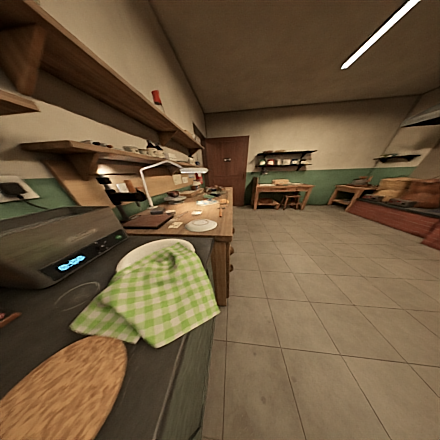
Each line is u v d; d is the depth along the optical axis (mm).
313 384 553
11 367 158
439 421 464
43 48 325
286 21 1005
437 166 1898
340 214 2608
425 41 1203
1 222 289
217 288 747
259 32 1078
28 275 237
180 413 243
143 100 565
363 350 651
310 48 1234
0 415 123
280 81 1676
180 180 1393
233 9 920
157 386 141
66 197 454
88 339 178
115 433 116
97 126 552
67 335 189
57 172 415
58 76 416
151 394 136
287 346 675
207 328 523
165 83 1087
